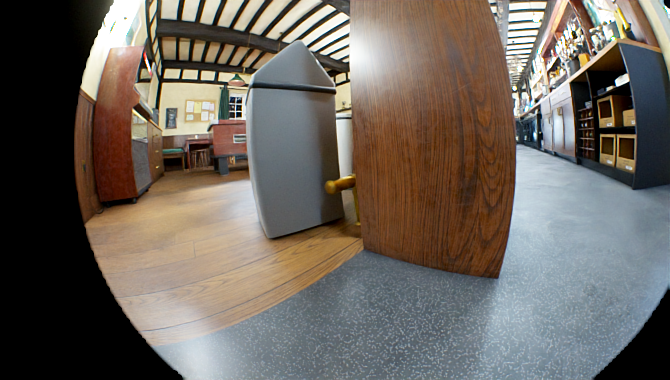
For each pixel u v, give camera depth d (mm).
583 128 1217
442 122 390
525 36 3250
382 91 464
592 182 775
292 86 623
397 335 219
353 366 144
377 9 450
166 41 1475
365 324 248
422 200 429
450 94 374
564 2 1109
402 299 321
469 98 354
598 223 370
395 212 473
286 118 619
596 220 394
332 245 570
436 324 237
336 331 224
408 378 118
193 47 2212
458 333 203
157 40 1129
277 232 575
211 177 1854
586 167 1171
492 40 309
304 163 672
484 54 324
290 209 622
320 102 720
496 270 334
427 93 402
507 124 318
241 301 240
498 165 333
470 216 369
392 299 322
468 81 350
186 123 2875
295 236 618
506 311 223
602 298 108
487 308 249
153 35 875
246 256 431
